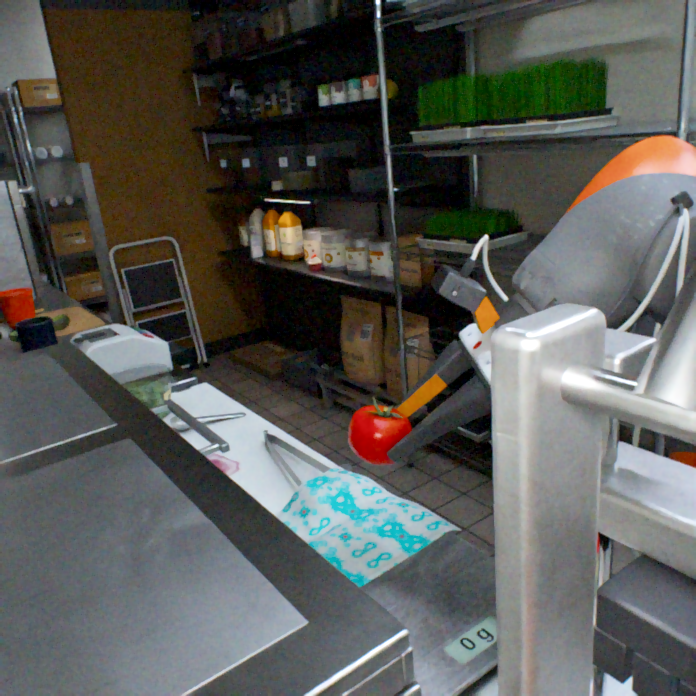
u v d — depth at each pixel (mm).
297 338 4128
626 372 234
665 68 1850
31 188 2043
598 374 141
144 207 3771
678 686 215
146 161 3720
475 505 2351
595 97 1855
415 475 2588
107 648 423
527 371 141
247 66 3601
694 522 220
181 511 571
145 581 484
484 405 572
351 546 713
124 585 482
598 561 275
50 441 736
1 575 508
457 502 2380
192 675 395
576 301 566
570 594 171
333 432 3020
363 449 632
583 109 1843
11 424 794
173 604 457
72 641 432
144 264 3844
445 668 545
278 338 4352
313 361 3769
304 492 816
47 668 411
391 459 635
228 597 458
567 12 2046
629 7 1886
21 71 5184
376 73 2495
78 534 552
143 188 3744
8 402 866
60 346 1098
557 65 1741
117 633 435
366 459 636
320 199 2836
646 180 541
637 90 1932
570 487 159
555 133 1769
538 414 145
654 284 518
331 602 445
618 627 221
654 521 229
